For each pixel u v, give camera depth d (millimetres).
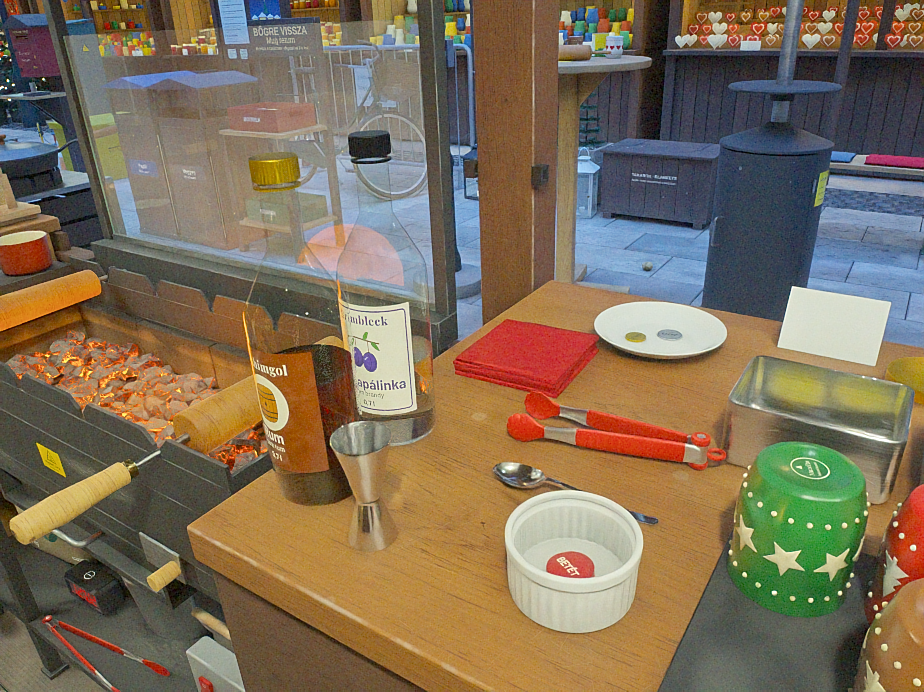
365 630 454
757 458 438
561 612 430
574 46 2946
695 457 581
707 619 433
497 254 1014
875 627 339
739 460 582
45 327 1378
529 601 441
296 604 493
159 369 1241
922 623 317
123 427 817
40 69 5064
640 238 4323
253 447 1012
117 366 1263
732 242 2808
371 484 493
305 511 557
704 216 4387
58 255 1683
